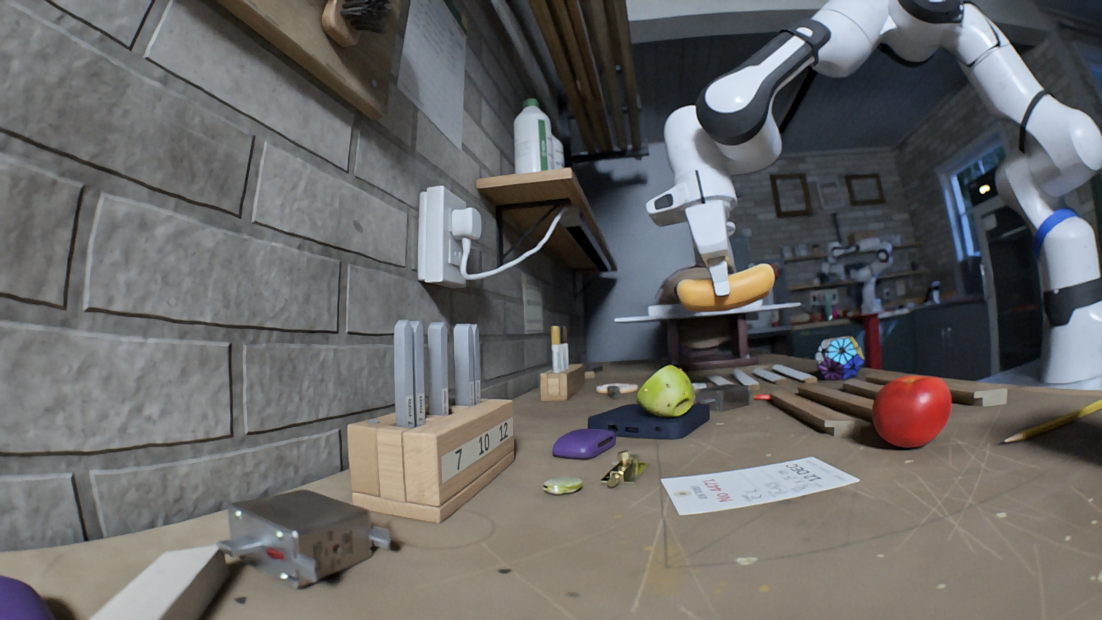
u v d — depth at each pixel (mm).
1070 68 1072
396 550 176
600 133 1451
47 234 134
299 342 303
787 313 3285
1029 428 139
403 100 498
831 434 297
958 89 2375
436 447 226
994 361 1662
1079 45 1013
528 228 966
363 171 410
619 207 1829
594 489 268
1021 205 372
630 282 1741
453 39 665
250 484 226
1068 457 78
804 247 3702
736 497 215
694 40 2426
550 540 191
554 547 182
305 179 330
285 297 296
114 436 149
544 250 1152
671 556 158
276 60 299
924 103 2766
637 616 113
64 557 82
